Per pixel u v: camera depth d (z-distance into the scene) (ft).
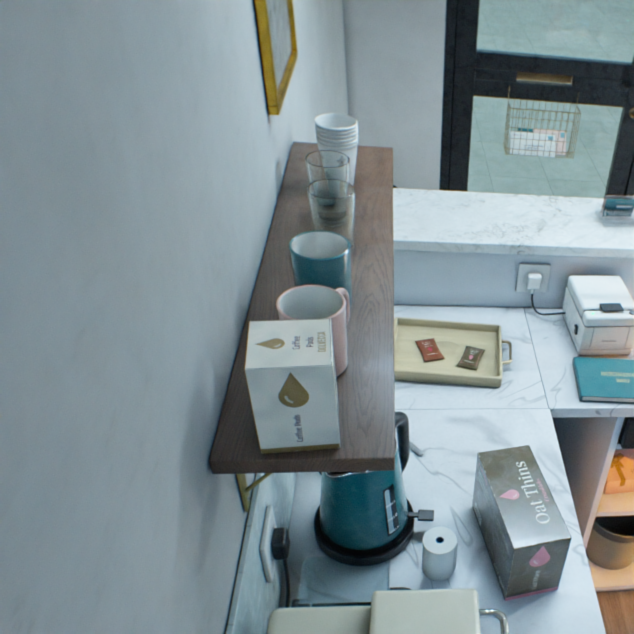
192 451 2.279
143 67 1.864
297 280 3.039
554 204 6.273
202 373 2.405
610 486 6.420
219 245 2.654
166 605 2.009
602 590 7.522
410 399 5.068
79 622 1.460
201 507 2.378
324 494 3.779
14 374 1.220
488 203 6.132
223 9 2.751
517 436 4.909
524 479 3.938
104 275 1.602
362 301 3.280
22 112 1.254
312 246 3.137
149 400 1.886
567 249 5.737
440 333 5.678
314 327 2.436
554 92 10.501
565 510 4.449
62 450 1.393
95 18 1.566
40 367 1.310
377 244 3.691
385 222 3.882
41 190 1.319
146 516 1.856
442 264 5.747
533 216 6.046
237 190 2.967
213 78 2.589
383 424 2.678
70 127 1.440
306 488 4.336
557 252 5.743
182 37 2.212
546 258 5.843
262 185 3.531
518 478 3.938
